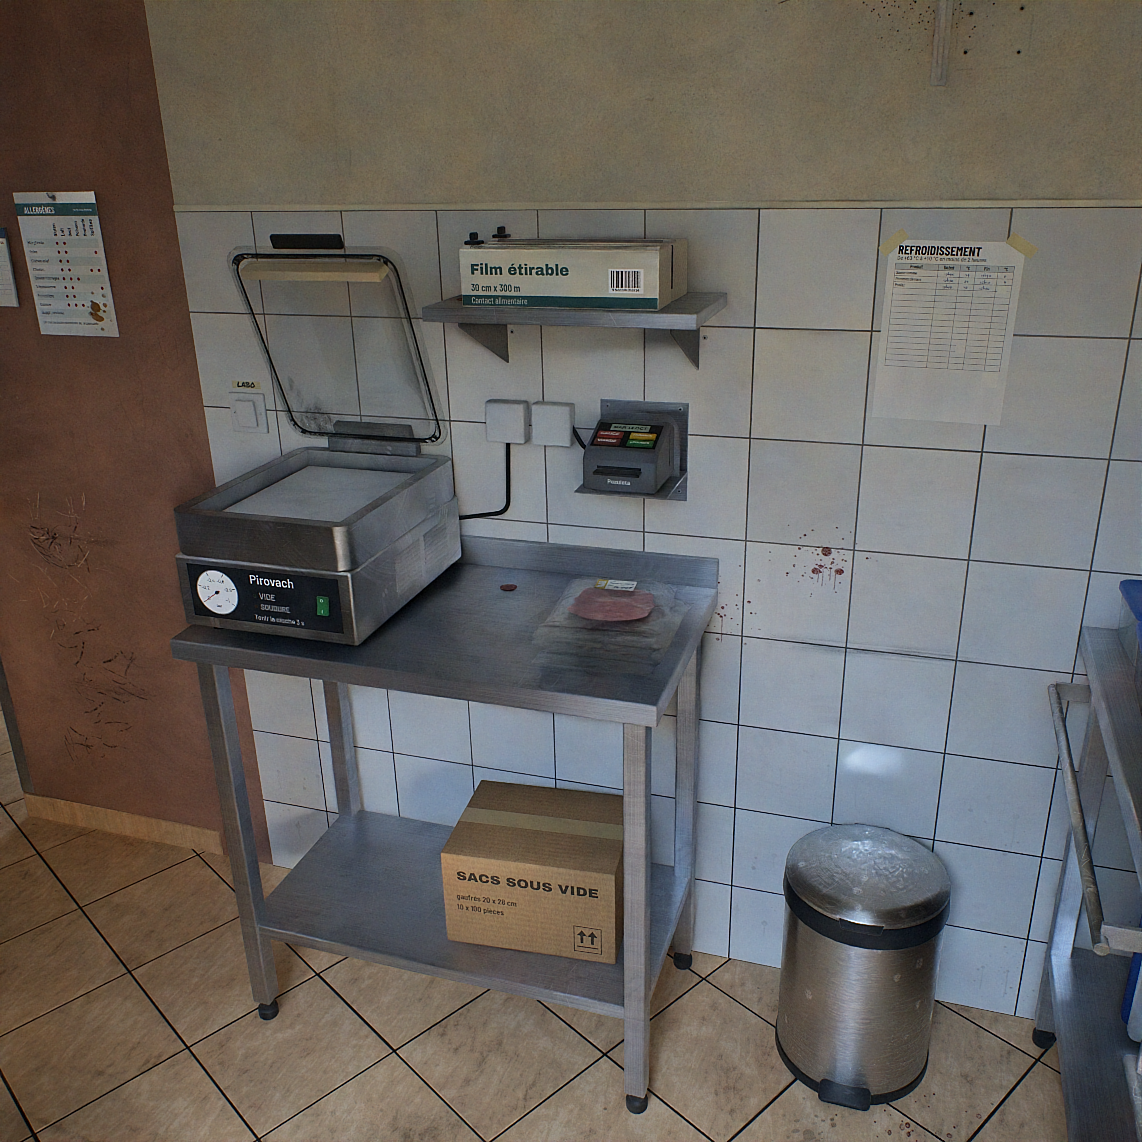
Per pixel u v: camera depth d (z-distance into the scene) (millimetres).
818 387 1897
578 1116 2031
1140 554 1829
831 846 2045
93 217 2233
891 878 1950
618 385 2010
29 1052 2205
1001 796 2068
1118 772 1478
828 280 1827
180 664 2617
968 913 2183
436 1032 2232
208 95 2060
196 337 2262
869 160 1743
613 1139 1982
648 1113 2034
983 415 1821
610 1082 2103
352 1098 2081
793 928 2015
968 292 1763
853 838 2063
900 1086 2040
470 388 2107
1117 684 1688
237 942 2499
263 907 2191
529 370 2055
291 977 2390
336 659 1834
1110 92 1608
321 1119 2037
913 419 1866
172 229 2190
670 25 1763
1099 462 1797
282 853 2739
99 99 2135
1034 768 2027
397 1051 2188
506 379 2076
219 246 2167
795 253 1828
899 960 1913
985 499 1876
